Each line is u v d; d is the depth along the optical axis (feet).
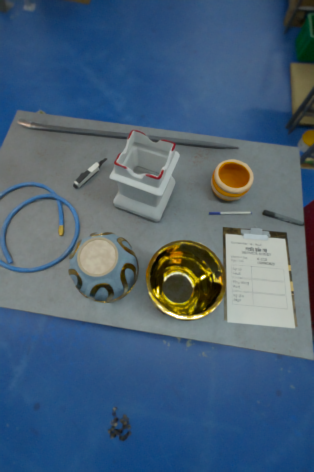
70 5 8.511
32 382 4.635
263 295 2.628
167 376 4.691
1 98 7.059
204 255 2.316
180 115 6.917
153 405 4.527
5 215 2.933
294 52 7.826
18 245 2.806
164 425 4.425
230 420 4.463
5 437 4.353
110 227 2.893
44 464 4.231
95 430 4.391
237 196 2.800
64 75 7.405
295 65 7.495
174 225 2.910
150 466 4.230
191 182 3.114
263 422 4.460
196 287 2.591
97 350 4.834
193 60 7.685
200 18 8.367
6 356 4.782
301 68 7.452
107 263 2.162
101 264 2.159
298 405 4.558
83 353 4.813
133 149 2.601
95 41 7.933
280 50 7.857
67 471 4.202
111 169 3.169
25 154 3.236
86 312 2.564
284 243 2.832
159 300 2.435
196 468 4.229
